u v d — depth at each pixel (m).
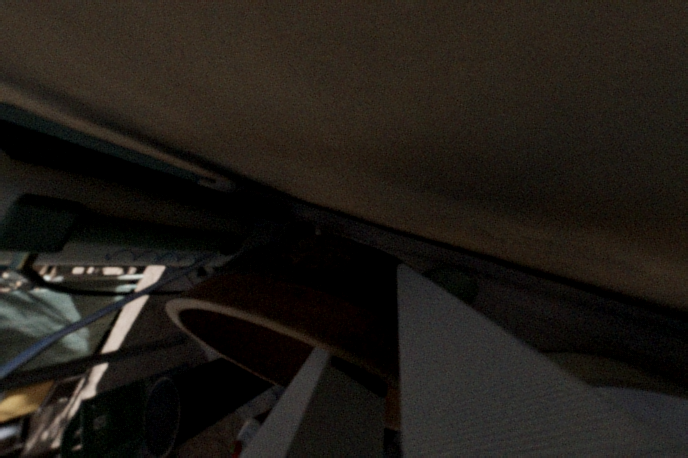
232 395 0.265
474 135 0.052
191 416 0.224
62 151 0.214
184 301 0.051
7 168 0.235
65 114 0.424
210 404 0.242
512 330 0.246
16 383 1.167
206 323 0.087
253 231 0.464
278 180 0.276
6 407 2.553
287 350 0.116
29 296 2.231
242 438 0.332
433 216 0.163
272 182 0.329
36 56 0.114
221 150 0.202
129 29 0.058
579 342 0.216
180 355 1.881
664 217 0.058
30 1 0.062
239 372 0.287
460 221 0.148
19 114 1.069
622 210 0.062
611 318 0.210
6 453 3.367
